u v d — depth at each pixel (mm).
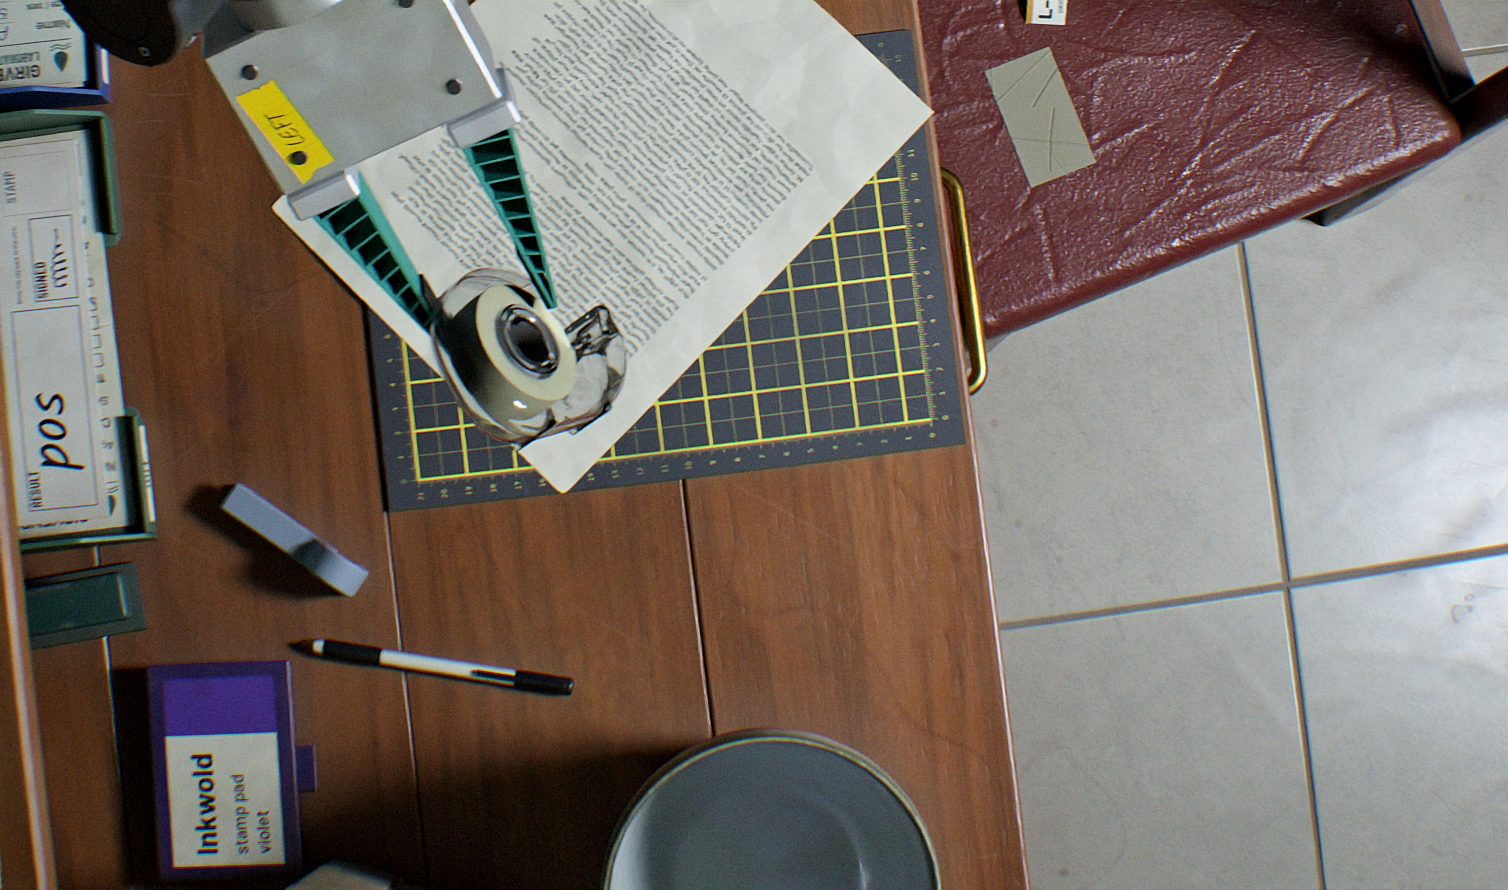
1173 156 1803
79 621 1413
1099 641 2193
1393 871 2151
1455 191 2263
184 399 1483
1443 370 2233
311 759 1430
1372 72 1813
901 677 1450
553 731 1447
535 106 1510
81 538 1415
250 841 1421
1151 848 2159
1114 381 2235
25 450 1462
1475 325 2240
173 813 1424
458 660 1455
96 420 1465
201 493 1473
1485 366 2233
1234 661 2188
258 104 1121
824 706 1448
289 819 1423
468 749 1445
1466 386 2230
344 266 1494
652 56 1515
